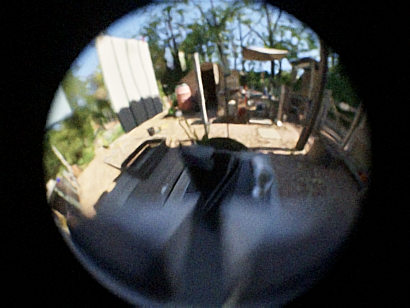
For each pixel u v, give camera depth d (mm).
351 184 492
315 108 753
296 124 2167
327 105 1217
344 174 657
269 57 1846
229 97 2337
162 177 262
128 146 2182
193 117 3261
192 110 4332
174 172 272
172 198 207
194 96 3448
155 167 299
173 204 62
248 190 195
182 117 3534
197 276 83
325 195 623
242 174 230
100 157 2314
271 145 1505
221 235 135
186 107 3436
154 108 597
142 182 254
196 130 2332
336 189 592
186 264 99
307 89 1850
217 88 2861
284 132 1811
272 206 155
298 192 779
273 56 1632
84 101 2968
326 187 685
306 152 1225
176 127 2746
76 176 1548
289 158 1202
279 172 1057
